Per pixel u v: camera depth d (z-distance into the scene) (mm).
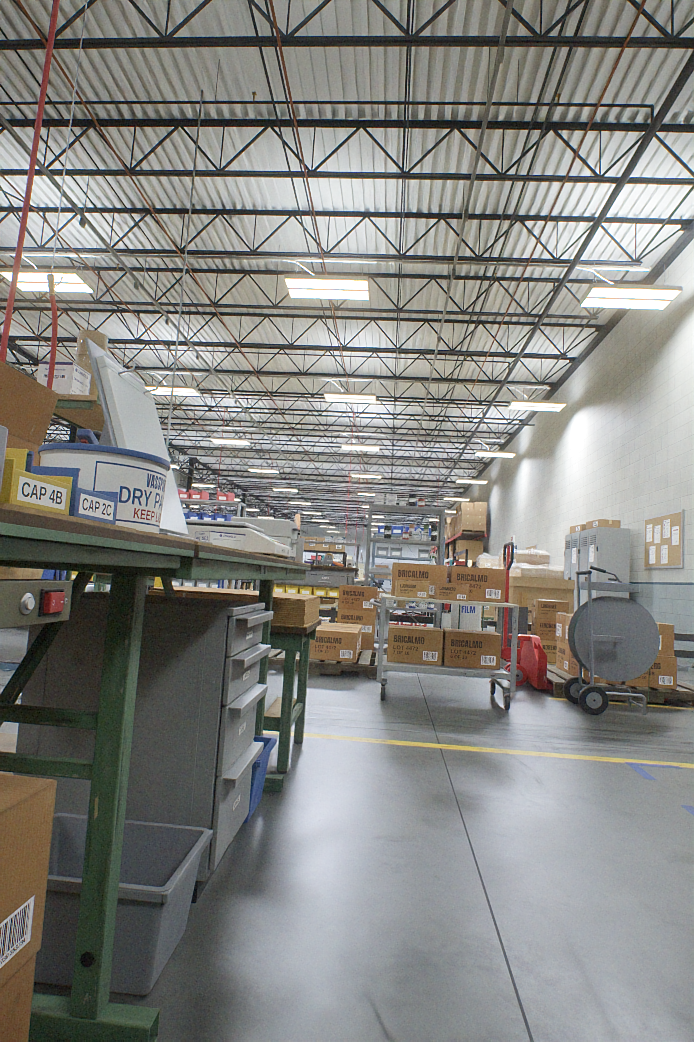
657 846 2007
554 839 2018
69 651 1573
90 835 1053
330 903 1537
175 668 1549
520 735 3422
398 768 2685
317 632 5148
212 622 1555
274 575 1793
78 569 1110
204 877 1490
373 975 1265
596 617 4291
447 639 4374
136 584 1097
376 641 6981
